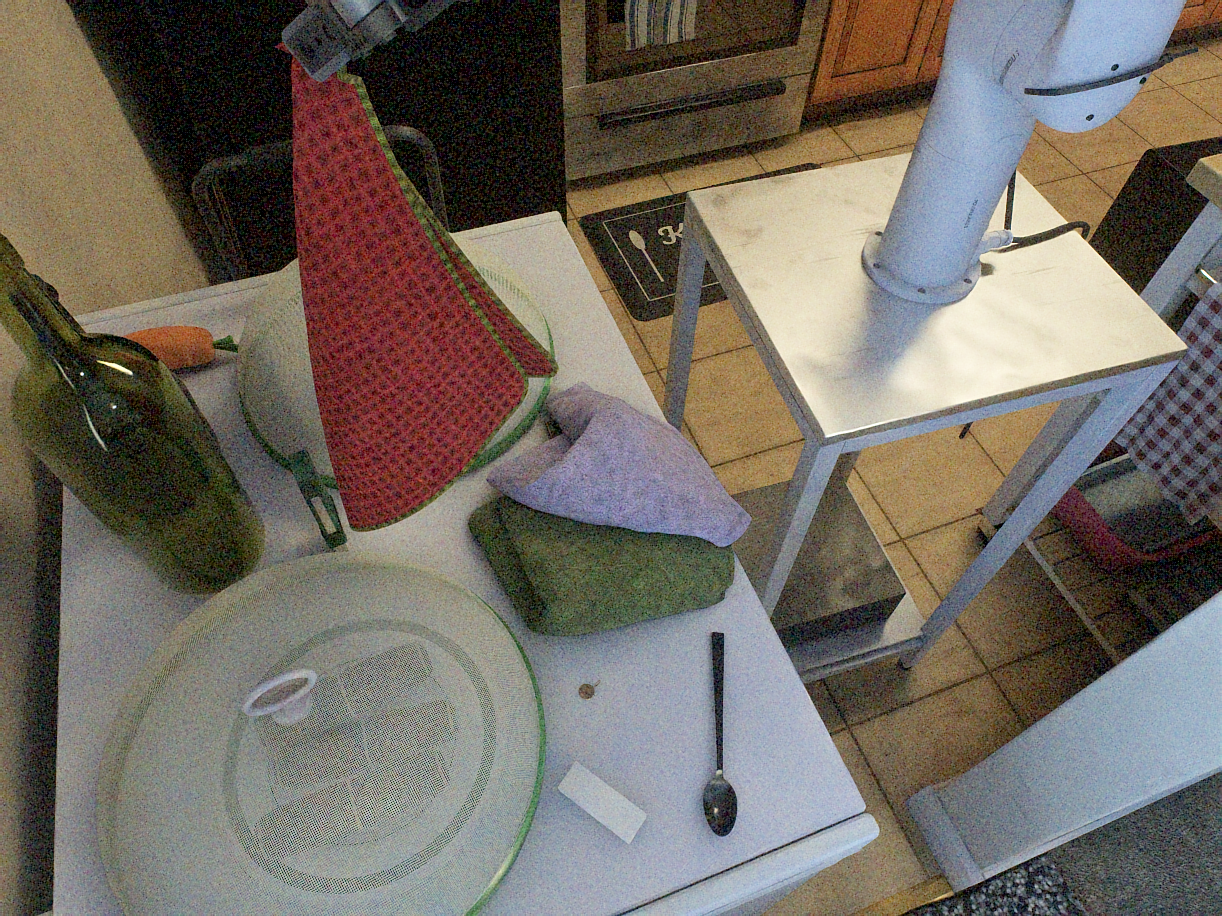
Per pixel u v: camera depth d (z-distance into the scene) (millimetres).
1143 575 1491
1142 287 1983
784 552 930
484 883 547
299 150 357
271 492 727
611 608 627
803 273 878
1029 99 635
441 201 901
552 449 720
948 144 736
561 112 1826
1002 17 638
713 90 2250
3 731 616
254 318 806
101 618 654
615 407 686
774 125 2412
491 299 448
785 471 1798
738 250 898
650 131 2275
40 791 641
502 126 1800
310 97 342
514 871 552
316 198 373
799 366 799
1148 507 1570
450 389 475
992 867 1243
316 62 313
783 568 966
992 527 1646
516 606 656
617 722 612
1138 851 1356
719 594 667
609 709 617
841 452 784
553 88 1773
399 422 470
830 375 793
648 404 793
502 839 528
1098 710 902
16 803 607
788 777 590
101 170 1288
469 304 450
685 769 593
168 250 1574
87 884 543
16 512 728
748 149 2504
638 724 611
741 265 884
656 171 2432
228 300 868
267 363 707
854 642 1405
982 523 1673
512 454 756
